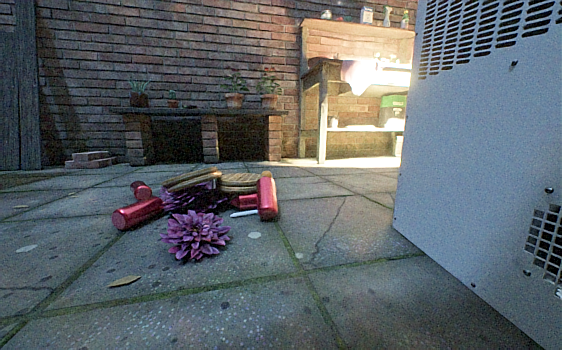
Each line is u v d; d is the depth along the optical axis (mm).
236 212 642
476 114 305
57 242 465
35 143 1479
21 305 291
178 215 453
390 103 1929
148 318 269
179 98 1839
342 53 2089
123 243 460
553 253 220
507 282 264
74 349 231
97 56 1656
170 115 1754
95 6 1594
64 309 286
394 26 2161
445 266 362
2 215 630
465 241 323
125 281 336
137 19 1665
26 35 1475
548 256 224
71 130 1710
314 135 1767
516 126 253
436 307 284
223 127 1970
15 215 632
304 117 2055
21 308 286
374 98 2266
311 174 1253
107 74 1690
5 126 1464
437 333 247
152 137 1857
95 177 1202
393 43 2194
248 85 1948
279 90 2021
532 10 245
